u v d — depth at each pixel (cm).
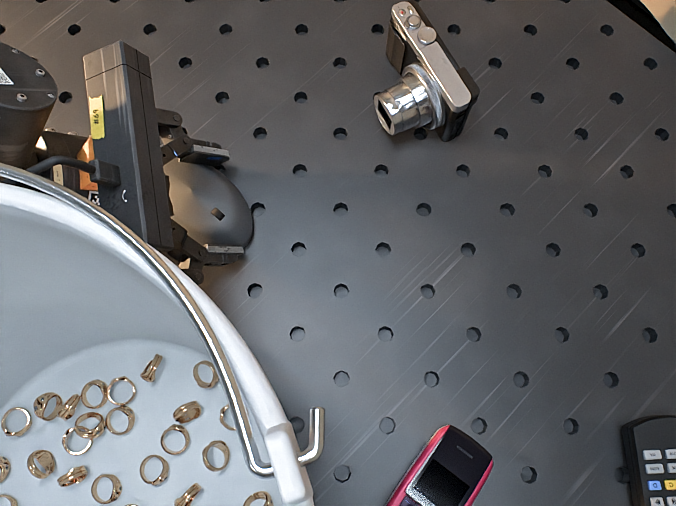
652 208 52.7
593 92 55.7
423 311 50.4
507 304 50.5
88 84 35.9
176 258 46.8
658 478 44.2
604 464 47.1
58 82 56.3
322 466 47.2
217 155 49.9
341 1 59.9
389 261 51.5
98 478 45.9
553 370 49.0
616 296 50.6
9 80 31.8
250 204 53.0
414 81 50.3
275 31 57.6
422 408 48.3
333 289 50.9
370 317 50.2
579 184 53.3
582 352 49.4
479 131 54.7
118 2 58.6
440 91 49.5
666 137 54.9
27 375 47.3
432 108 50.2
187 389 48.3
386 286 50.9
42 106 32.1
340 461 47.2
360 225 52.4
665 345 49.5
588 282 50.9
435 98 49.6
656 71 56.2
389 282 51.0
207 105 55.5
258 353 49.5
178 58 56.9
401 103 50.1
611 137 54.5
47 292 35.9
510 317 50.2
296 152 54.2
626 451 45.9
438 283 51.0
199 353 48.9
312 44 57.2
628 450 45.6
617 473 48.0
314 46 57.1
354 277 51.2
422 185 53.3
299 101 56.9
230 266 51.5
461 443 45.8
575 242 51.9
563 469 47.0
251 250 51.8
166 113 47.0
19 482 46.5
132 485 46.4
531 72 56.3
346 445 47.6
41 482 46.5
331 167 53.8
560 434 47.7
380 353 49.5
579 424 47.9
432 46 49.8
